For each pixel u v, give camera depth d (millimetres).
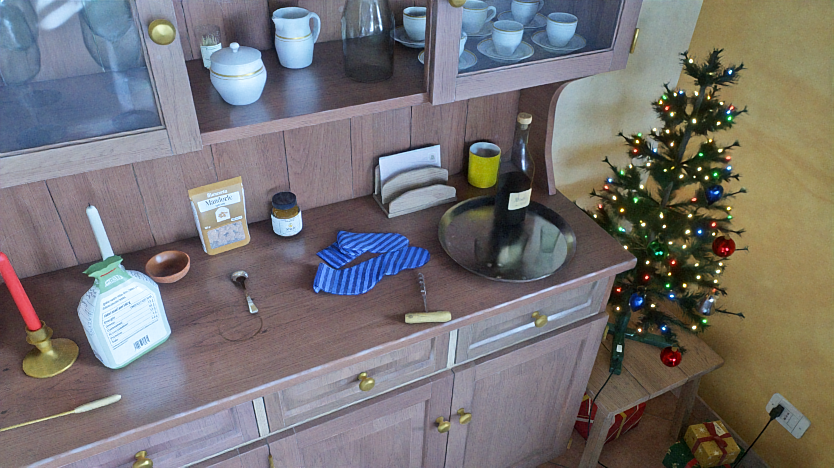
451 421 1473
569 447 1861
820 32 1451
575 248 1387
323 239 1415
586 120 1782
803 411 1753
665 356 1559
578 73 1213
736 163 1749
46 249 1266
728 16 1657
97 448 992
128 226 1319
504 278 1328
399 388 1323
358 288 1286
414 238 1430
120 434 1001
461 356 1364
